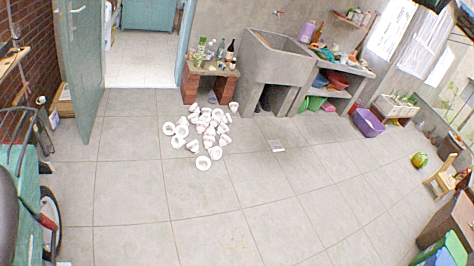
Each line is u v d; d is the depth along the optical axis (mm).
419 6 1981
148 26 3158
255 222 1347
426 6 939
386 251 1345
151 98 2010
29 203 478
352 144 2454
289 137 2183
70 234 865
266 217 1399
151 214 1171
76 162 1223
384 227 1550
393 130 3252
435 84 5297
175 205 1275
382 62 2673
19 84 905
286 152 1991
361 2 2267
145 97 1994
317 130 2448
